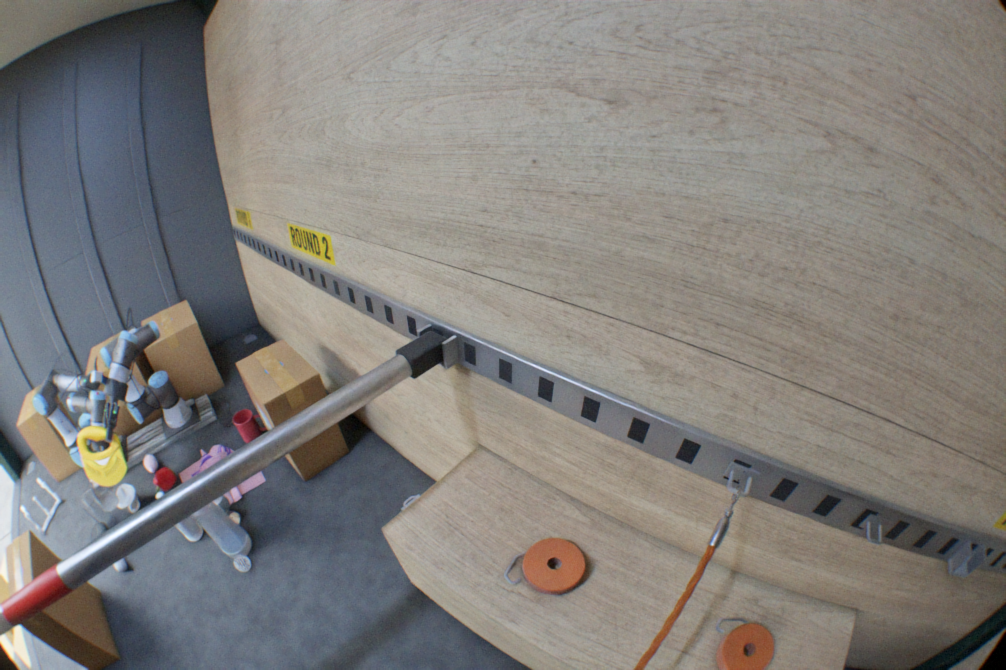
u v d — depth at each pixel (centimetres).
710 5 19.8
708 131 26.7
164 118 99.0
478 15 33.4
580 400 50.4
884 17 9.1
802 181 23.0
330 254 83.4
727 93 23.7
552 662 39.8
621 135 32.2
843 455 28.3
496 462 71.2
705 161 28.3
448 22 36.0
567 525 58.0
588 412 50.3
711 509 43.9
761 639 30.6
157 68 83.8
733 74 22.4
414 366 57.8
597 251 40.5
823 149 20.3
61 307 79.7
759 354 32.8
